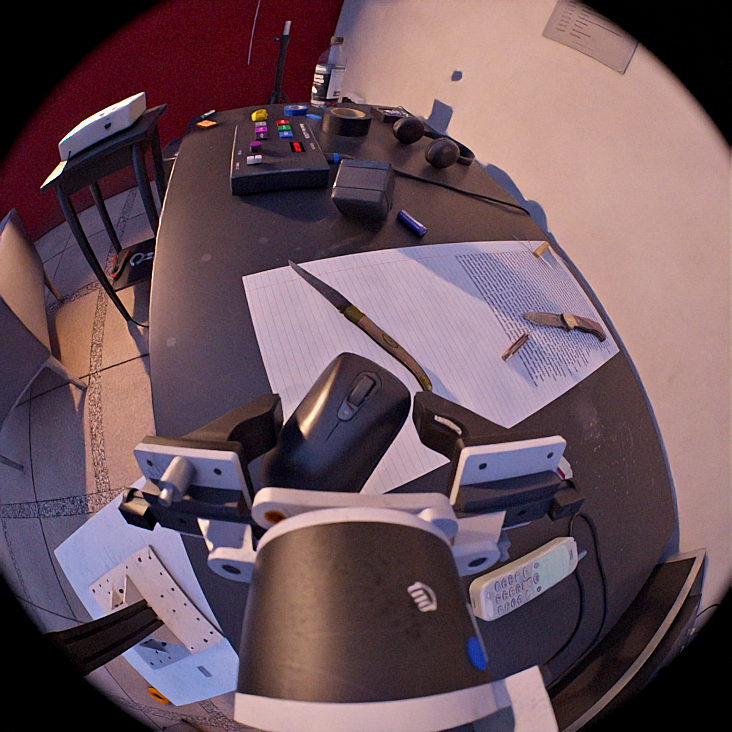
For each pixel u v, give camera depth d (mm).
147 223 1263
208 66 875
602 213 414
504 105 490
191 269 301
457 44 462
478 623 199
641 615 183
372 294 333
